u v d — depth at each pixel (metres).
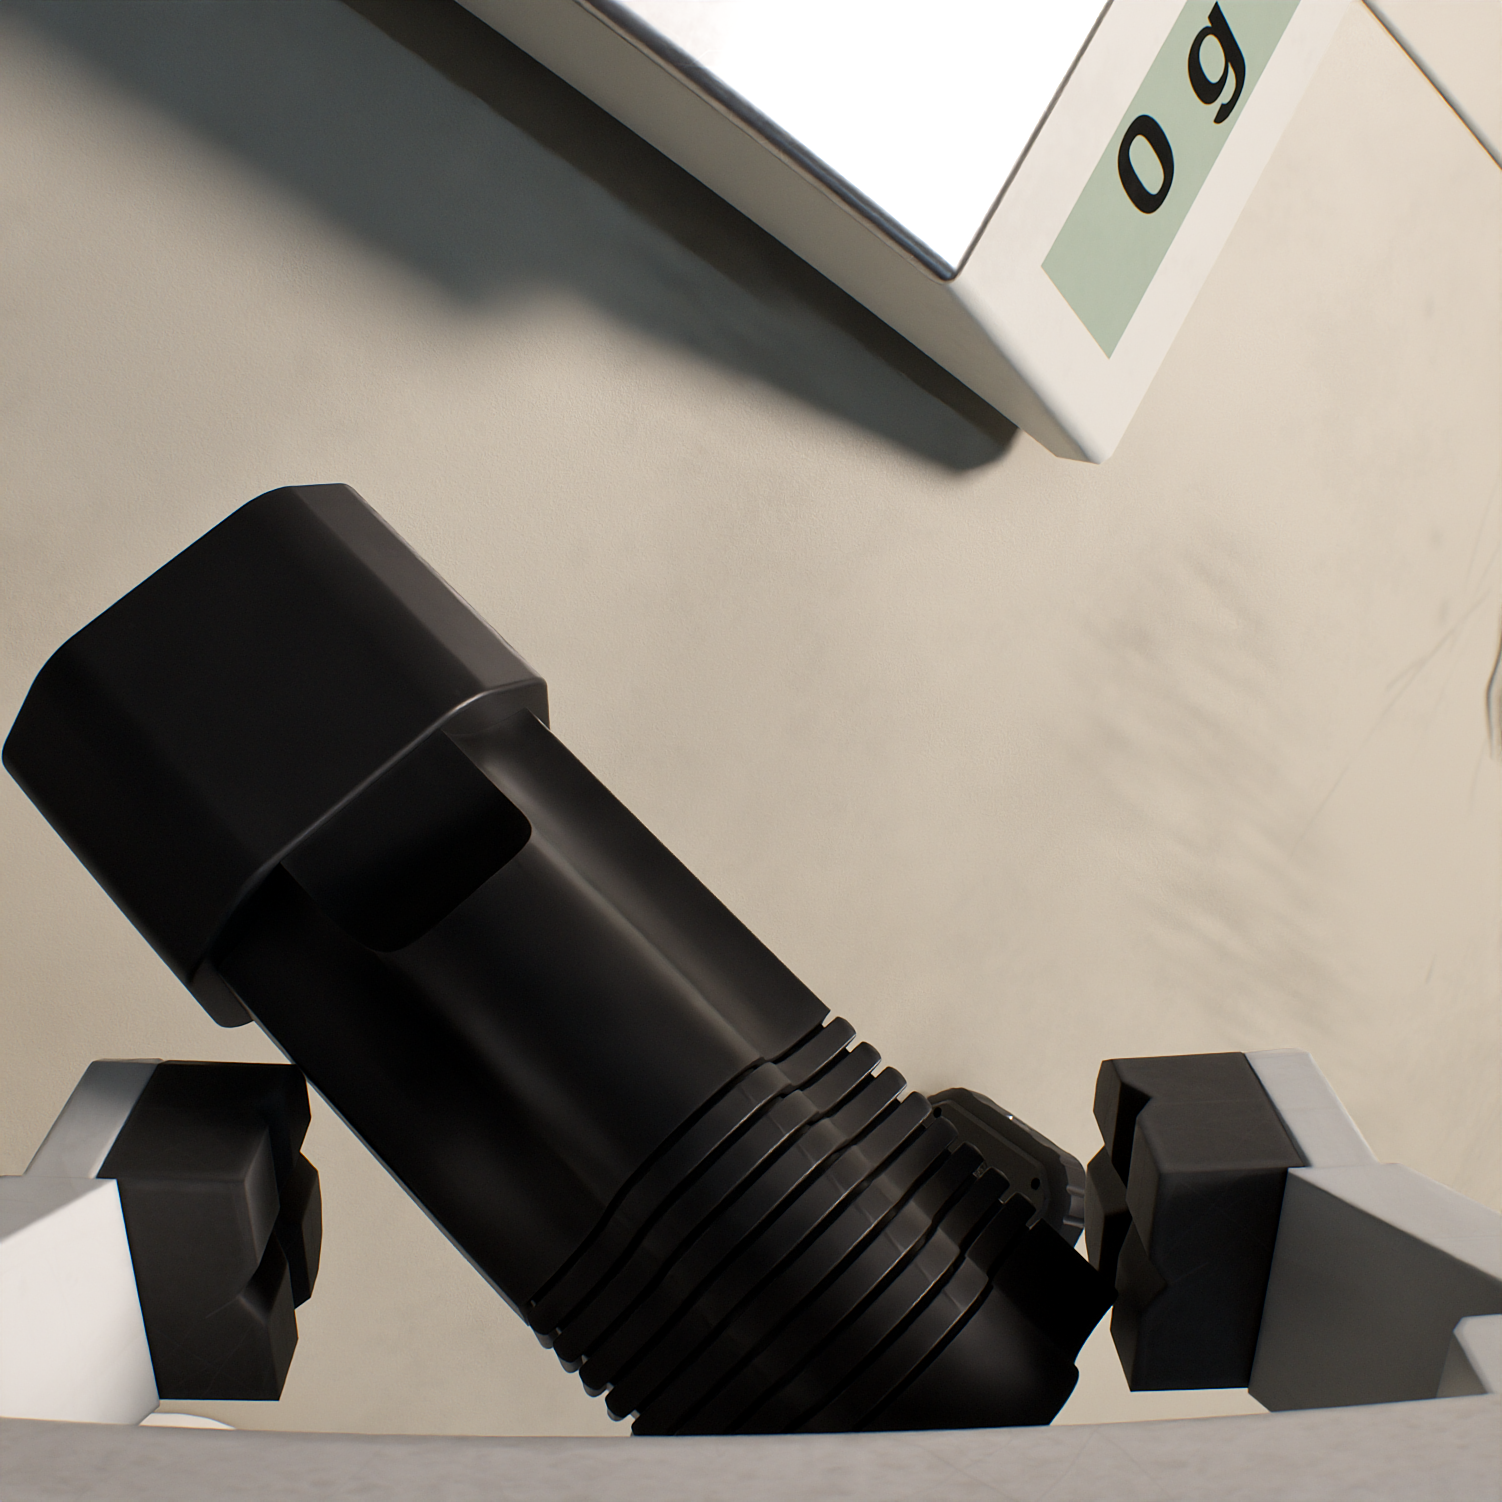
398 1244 0.406
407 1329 0.413
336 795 0.113
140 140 0.318
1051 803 0.467
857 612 0.423
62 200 0.314
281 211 0.334
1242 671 0.489
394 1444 0.069
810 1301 0.098
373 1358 0.411
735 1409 0.104
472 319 0.359
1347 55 0.453
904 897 0.451
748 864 0.426
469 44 0.343
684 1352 0.105
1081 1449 0.069
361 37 0.333
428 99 0.342
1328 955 0.539
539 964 0.103
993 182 0.320
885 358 0.408
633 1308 0.107
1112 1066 0.116
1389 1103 0.576
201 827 0.112
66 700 0.115
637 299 0.375
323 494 0.126
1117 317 0.388
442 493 0.366
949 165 0.315
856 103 0.302
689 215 0.376
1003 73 0.315
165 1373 0.107
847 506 0.414
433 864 0.111
